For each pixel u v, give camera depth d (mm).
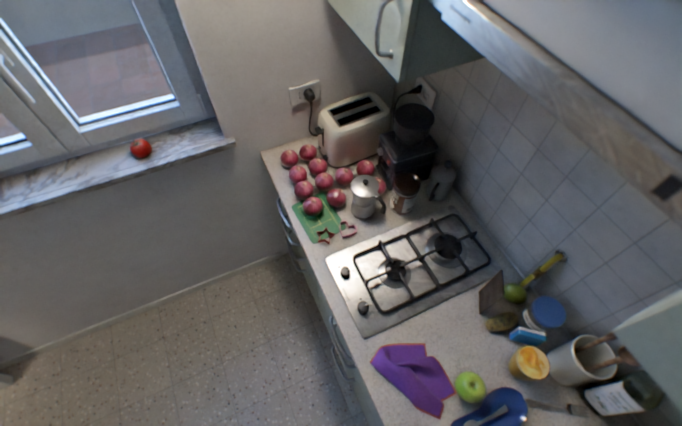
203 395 1768
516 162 1009
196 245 1746
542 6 489
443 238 1187
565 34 473
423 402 945
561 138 849
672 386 454
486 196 1186
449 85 1161
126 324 1956
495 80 974
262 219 1817
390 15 746
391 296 1110
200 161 1354
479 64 1008
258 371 1831
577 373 897
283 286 2085
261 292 2064
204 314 1990
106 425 1694
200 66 1074
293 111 1361
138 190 1333
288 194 1330
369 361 1011
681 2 355
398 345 1034
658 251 734
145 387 1785
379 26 723
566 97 481
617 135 437
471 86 1068
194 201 1506
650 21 384
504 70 566
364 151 1376
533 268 1098
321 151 1415
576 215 887
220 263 1965
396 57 782
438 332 1057
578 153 822
